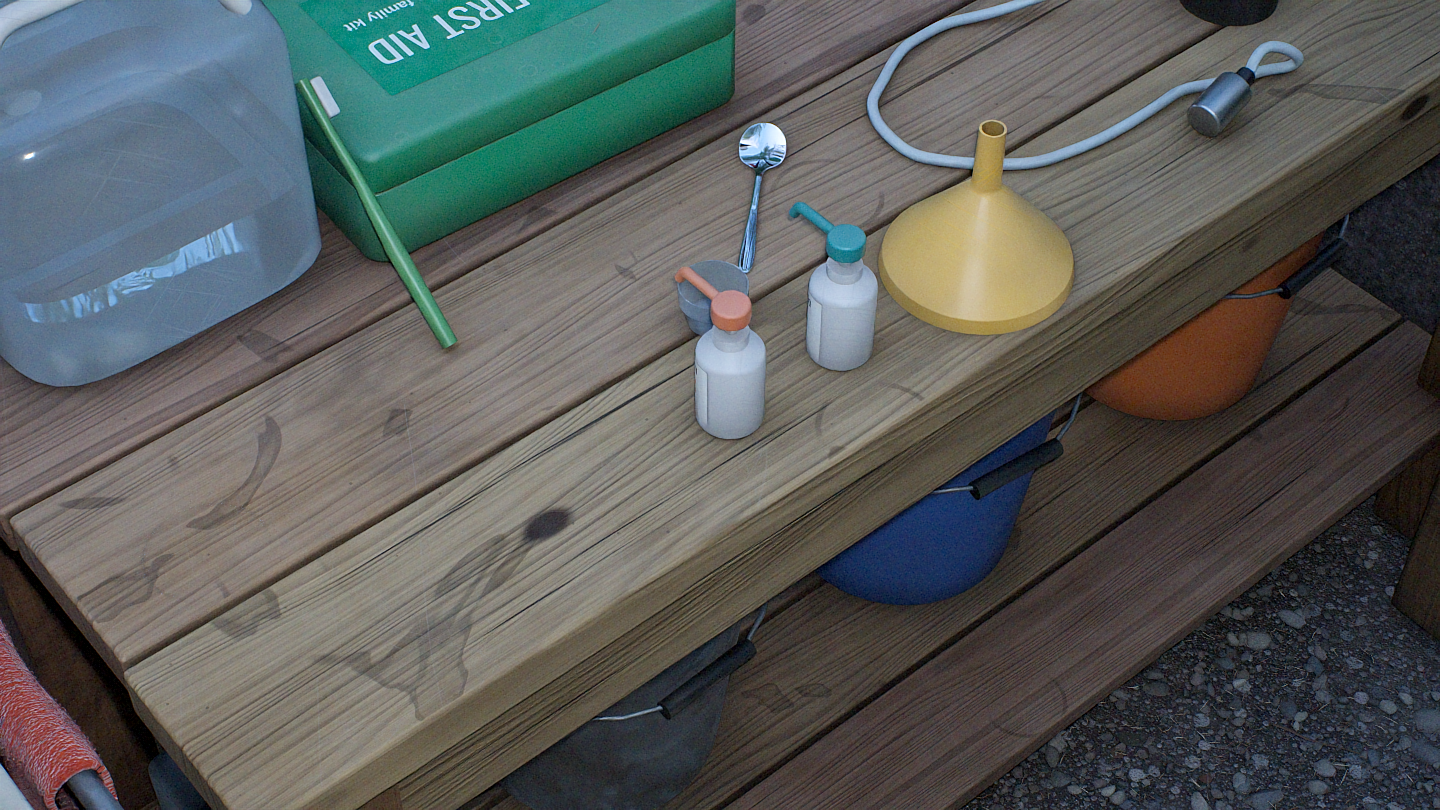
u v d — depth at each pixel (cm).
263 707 117.1
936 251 136.9
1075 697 190.9
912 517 185.8
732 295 125.4
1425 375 215.7
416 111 137.1
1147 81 154.4
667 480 128.4
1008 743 187.6
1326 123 151.3
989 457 180.6
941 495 183.3
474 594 122.4
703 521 126.2
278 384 133.6
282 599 122.1
